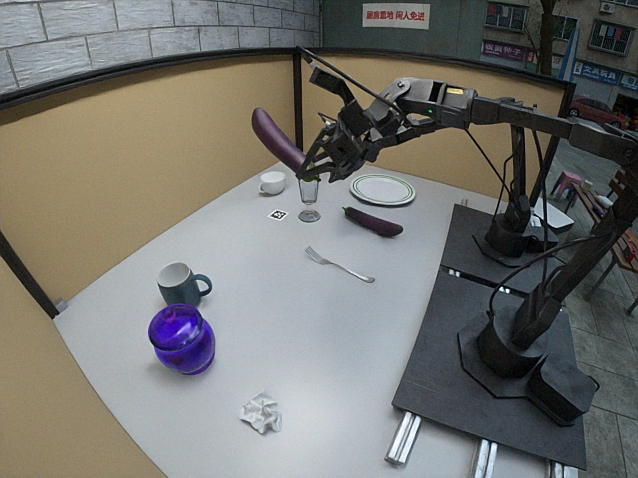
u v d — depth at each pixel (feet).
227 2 2.659
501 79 2.669
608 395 3.060
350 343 1.805
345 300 2.122
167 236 2.823
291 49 3.602
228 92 3.057
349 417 1.382
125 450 0.917
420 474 1.079
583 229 7.373
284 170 4.167
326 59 3.700
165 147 2.581
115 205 2.265
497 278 2.077
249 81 3.284
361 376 1.599
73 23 1.470
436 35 3.516
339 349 1.769
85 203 1.981
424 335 1.692
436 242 2.695
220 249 2.640
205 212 3.212
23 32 1.196
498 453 1.094
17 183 1.412
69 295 2.001
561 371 1.167
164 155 2.603
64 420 0.638
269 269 2.414
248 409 1.390
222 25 2.763
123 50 1.946
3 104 1.124
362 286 2.239
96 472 0.534
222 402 1.443
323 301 2.118
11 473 0.267
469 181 3.603
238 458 1.175
